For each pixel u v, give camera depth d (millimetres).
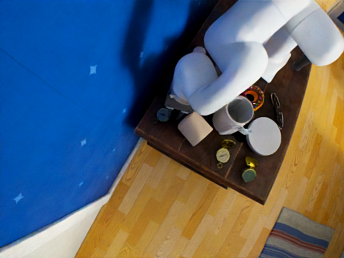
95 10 222
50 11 159
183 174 1046
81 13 202
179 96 384
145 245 953
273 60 564
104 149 564
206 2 750
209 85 309
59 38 193
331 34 229
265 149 553
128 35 344
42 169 290
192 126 507
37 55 176
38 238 346
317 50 254
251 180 543
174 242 965
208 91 306
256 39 253
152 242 959
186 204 1013
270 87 633
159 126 582
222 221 1003
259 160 578
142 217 985
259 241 985
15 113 183
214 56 293
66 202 461
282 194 1050
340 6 1203
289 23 273
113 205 989
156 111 591
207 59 330
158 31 468
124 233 960
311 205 1042
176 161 964
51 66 206
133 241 954
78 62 253
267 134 563
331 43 233
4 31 122
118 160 810
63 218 472
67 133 321
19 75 165
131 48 387
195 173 1051
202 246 968
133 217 982
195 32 893
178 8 499
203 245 969
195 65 318
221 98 302
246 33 247
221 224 999
